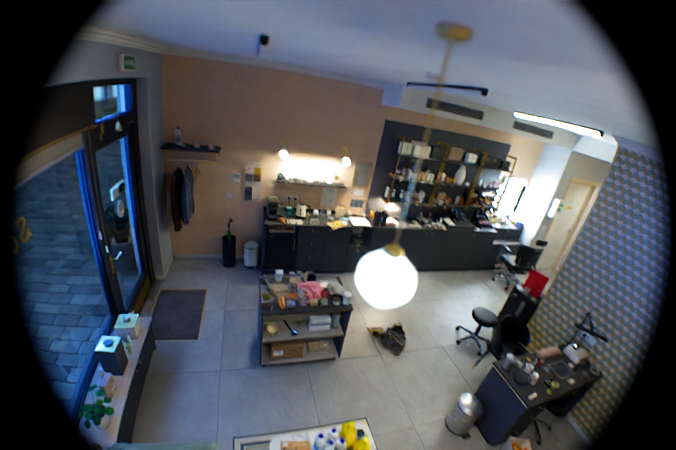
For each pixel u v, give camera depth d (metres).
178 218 3.633
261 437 2.317
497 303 4.768
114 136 2.418
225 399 2.566
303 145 4.093
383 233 4.603
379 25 0.942
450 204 5.047
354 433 1.930
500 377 2.471
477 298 4.810
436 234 4.916
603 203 2.675
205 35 1.821
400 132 4.370
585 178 5.177
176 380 2.622
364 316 3.955
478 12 0.611
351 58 1.994
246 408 2.531
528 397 2.210
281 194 4.344
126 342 2.224
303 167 4.242
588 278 2.805
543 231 5.513
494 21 0.641
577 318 2.888
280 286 2.935
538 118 3.281
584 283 2.844
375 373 3.145
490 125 4.066
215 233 4.348
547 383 2.359
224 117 3.647
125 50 2.128
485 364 3.492
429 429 2.626
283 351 2.936
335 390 2.875
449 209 5.242
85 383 1.890
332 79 3.784
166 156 3.661
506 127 4.155
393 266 1.080
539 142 5.204
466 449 2.472
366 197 4.760
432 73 1.890
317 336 2.922
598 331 2.648
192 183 3.798
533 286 3.615
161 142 3.487
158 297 3.550
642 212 2.289
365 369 3.173
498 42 0.810
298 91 3.743
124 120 2.570
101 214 2.270
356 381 3.013
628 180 2.421
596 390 2.562
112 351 1.951
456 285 5.074
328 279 3.214
